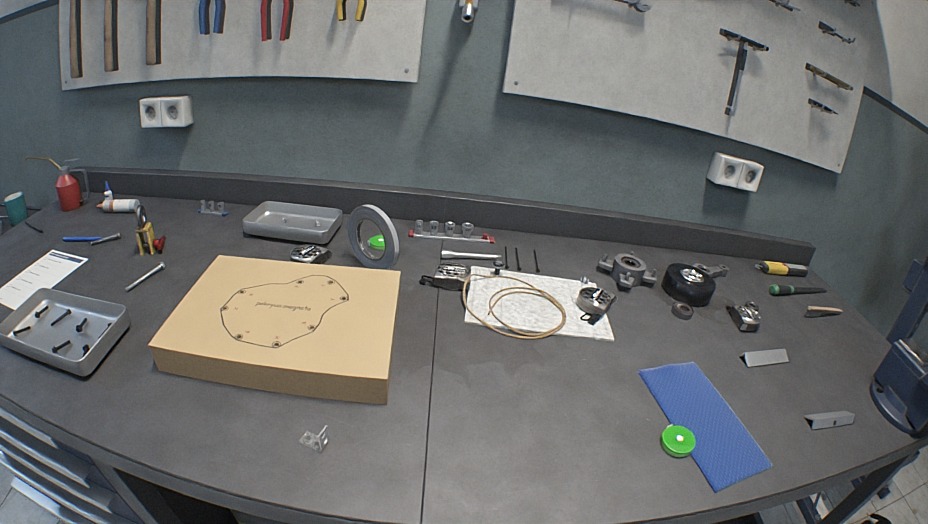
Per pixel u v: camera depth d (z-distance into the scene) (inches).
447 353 23.70
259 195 38.38
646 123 36.06
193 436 15.73
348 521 14.06
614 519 14.58
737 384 22.42
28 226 29.09
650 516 14.58
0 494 27.87
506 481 16.36
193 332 19.39
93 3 28.14
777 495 14.82
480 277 31.28
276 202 36.30
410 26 31.49
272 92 35.26
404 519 14.26
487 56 33.87
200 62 32.29
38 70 31.85
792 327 28.68
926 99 30.39
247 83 34.77
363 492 15.14
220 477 14.27
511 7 31.80
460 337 25.11
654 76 32.67
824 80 30.83
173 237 31.44
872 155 35.29
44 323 18.49
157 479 14.11
